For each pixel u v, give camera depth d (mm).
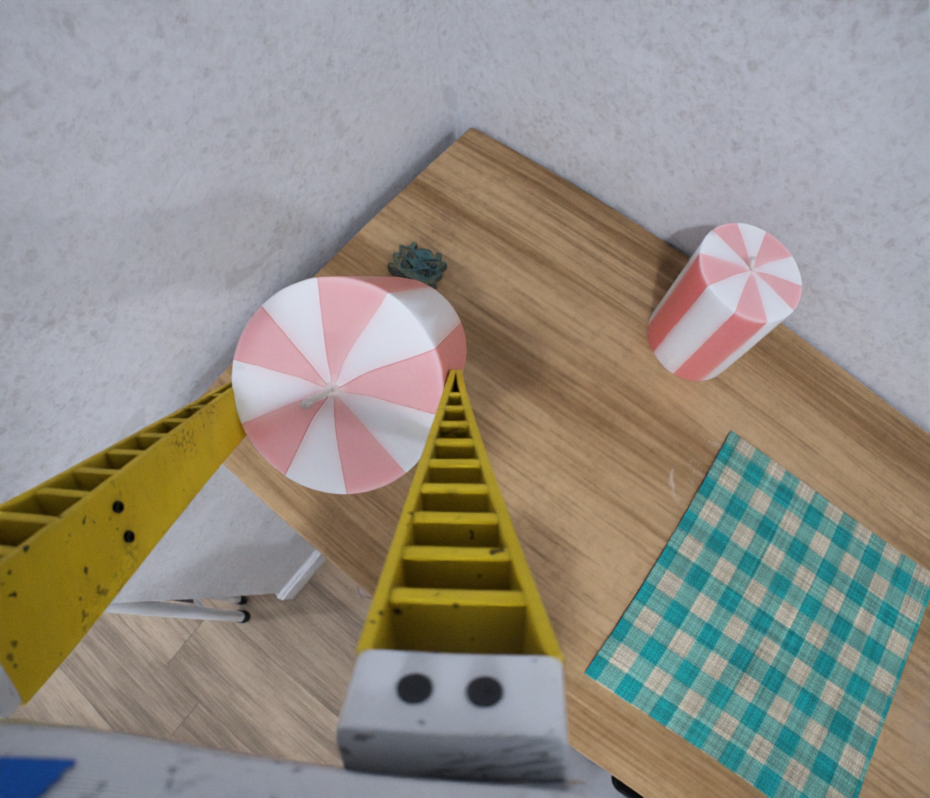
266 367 166
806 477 356
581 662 316
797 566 332
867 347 359
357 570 335
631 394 377
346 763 58
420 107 416
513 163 448
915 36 208
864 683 305
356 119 361
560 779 56
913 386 353
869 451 363
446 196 434
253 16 238
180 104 238
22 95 177
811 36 233
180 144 253
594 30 312
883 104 234
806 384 381
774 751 291
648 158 372
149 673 996
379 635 69
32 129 186
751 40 254
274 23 251
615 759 294
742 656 313
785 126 279
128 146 228
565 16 317
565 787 54
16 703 80
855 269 319
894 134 241
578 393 377
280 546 818
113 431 339
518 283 407
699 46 276
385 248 416
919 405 361
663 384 380
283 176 338
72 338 266
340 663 1020
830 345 385
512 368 383
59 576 91
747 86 276
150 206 262
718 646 316
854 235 301
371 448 168
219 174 290
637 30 293
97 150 215
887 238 286
